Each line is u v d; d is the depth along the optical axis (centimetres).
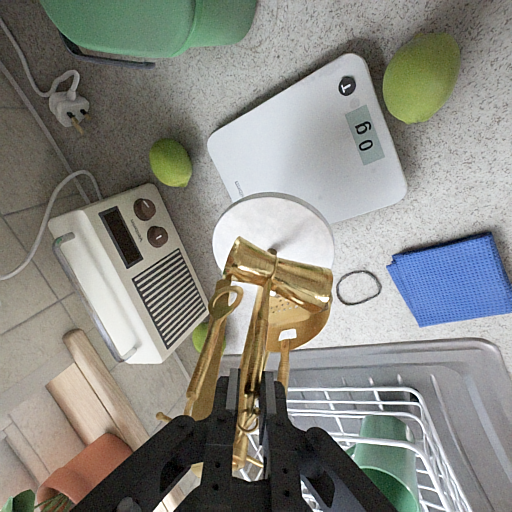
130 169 56.8
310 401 59.1
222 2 32.1
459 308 42.8
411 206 41.1
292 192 44.7
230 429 16.6
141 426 60.4
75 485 53.6
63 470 55.5
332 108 38.5
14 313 50.9
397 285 45.1
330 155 40.7
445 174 38.3
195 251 58.5
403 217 42.0
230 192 48.6
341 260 47.8
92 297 51.2
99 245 45.5
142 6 28.0
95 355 56.3
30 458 62.3
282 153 43.0
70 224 46.1
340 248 47.1
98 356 56.8
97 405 59.8
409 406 53.7
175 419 16.8
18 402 50.1
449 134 36.6
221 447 15.0
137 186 57.7
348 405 59.3
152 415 65.7
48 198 58.5
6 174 54.3
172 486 16.1
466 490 56.2
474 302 41.8
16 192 54.8
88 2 29.9
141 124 52.1
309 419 64.9
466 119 35.6
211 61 43.7
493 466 52.4
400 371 52.0
